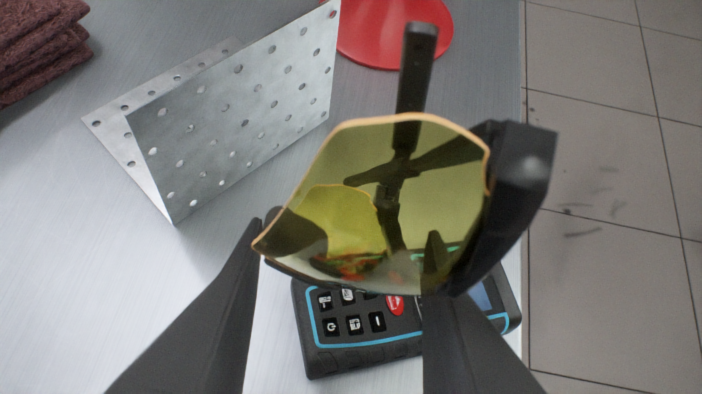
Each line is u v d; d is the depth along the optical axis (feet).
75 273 0.866
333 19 0.841
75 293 0.849
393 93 1.156
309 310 0.794
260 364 0.823
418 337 0.791
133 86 1.087
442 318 0.453
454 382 0.409
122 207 0.939
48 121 1.018
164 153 0.756
